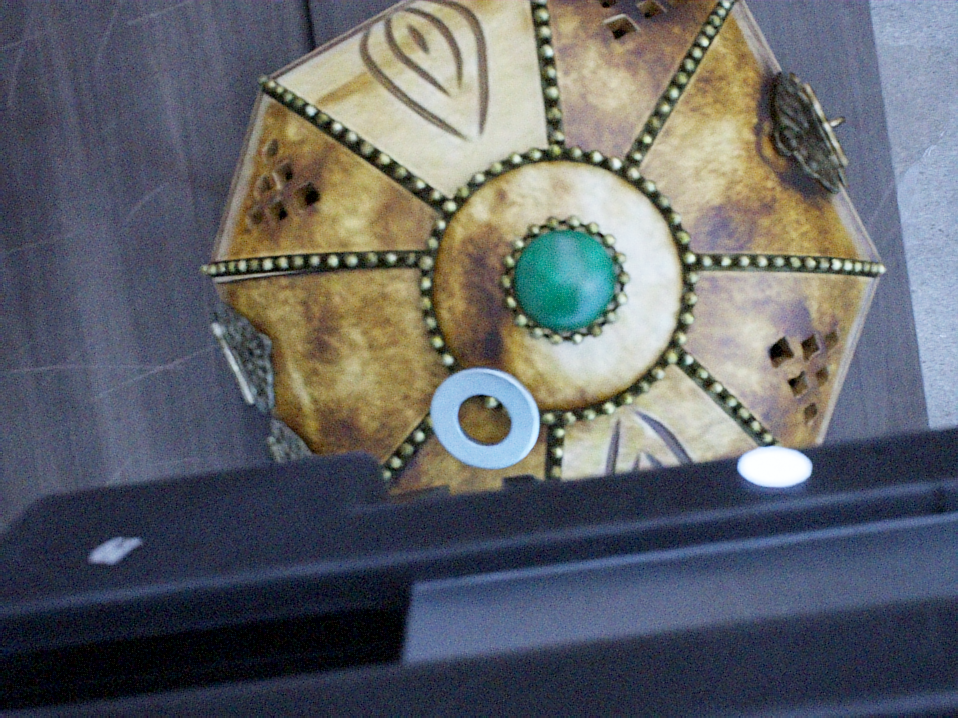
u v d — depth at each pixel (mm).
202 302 222
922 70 1034
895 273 210
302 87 169
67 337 224
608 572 55
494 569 56
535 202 146
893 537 54
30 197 224
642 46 154
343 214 156
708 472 60
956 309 1040
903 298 210
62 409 225
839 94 210
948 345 1042
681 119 151
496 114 152
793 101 166
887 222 210
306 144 162
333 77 167
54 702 63
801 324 156
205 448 223
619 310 146
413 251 153
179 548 61
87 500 71
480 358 149
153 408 223
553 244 141
